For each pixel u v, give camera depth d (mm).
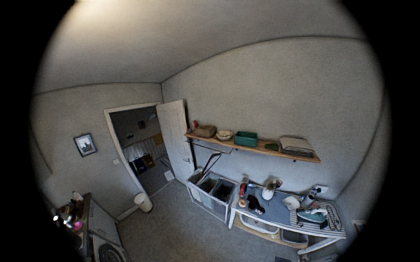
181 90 1238
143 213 1123
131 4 139
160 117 1521
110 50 343
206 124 1144
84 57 249
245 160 955
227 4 234
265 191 709
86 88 577
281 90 573
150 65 778
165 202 1428
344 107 295
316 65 354
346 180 306
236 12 280
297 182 641
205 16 312
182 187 1825
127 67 658
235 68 728
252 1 199
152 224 967
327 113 395
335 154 387
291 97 542
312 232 261
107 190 815
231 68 748
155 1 170
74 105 483
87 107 630
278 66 525
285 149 531
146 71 895
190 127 1359
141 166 2220
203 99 1052
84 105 593
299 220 400
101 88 744
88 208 399
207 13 291
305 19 193
